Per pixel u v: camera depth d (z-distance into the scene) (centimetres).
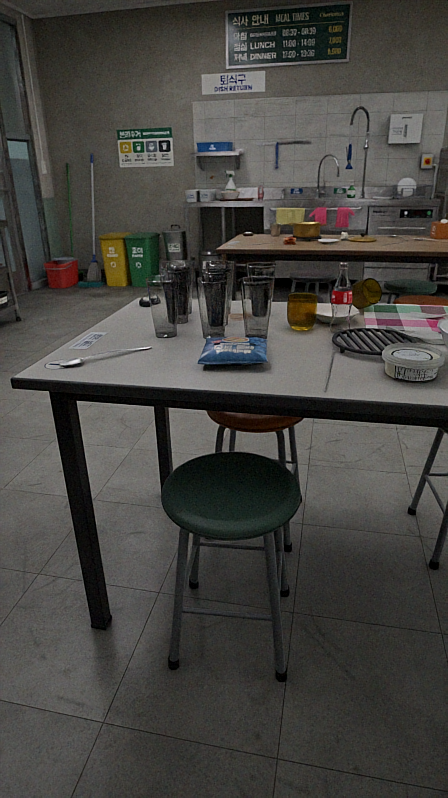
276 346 118.1
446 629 133.7
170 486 116.0
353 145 500.8
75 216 590.9
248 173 531.9
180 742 108.2
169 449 183.2
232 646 130.5
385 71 470.4
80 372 104.9
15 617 140.3
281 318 140.8
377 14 453.6
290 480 117.3
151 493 194.7
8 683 121.6
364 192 508.8
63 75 530.0
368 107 484.7
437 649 128.1
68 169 567.3
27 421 254.5
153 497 192.3
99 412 262.7
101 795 98.7
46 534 173.3
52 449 227.7
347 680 120.9
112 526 176.7
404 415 88.6
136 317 145.0
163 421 176.9
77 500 118.5
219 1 474.5
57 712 114.7
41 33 517.4
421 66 462.9
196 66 501.2
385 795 97.7
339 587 148.5
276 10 467.2
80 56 519.0
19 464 216.2
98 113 538.6
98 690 119.7
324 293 510.8
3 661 127.3
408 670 122.9
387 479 200.3
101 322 140.8
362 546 164.7
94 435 239.4
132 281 558.4
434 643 129.8
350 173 511.8
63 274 555.3
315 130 502.3
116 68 516.8
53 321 431.8
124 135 542.2
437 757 104.0
